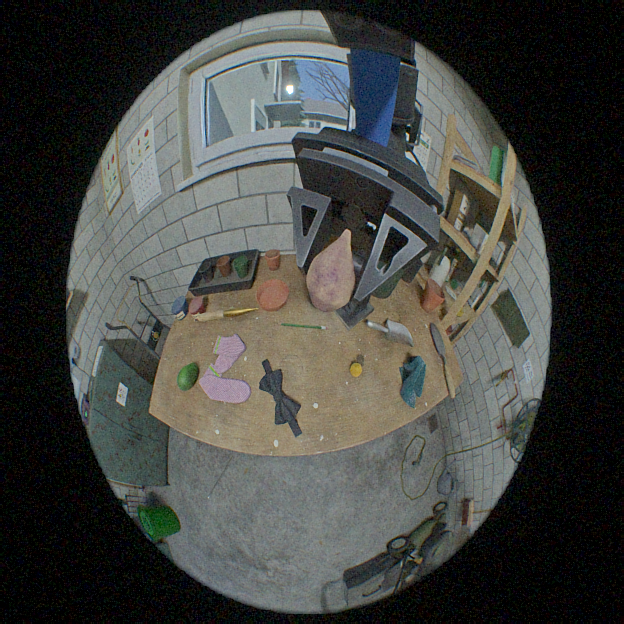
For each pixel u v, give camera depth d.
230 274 0.598
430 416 0.923
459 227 0.434
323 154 0.056
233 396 0.318
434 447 0.725
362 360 0.404
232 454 0.772
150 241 0.442
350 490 0.667
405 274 0.625
